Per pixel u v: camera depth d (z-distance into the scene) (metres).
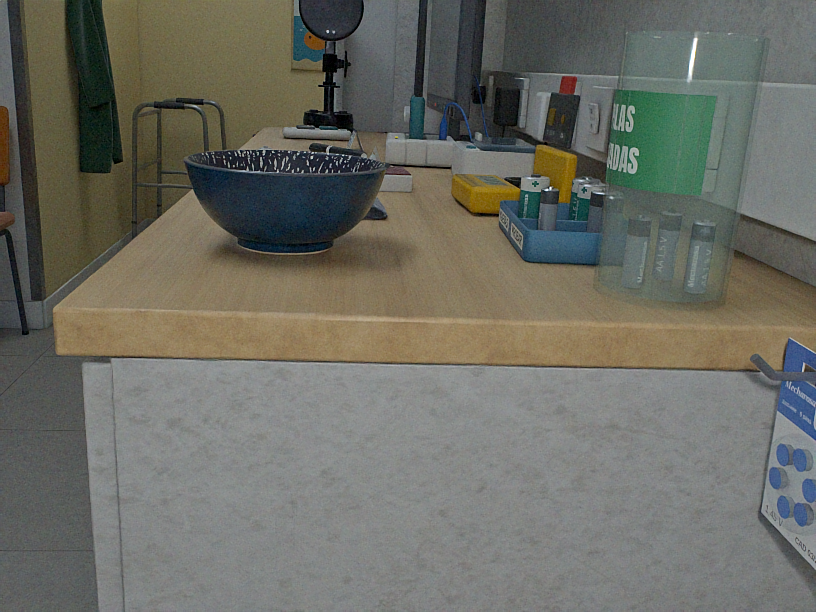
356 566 0.528
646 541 0.539
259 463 0.501
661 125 0.501
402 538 0.524
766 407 0.518
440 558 0.531
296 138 1.557
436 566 0.532
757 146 0.614
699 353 0.503
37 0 2.987
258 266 0.581
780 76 0.665
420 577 0.534
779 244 0.659
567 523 0.531
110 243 4.057
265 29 4.554
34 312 3.121
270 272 0.566
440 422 0.503
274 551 0.520
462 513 0.523
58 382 2.649
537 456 0.515
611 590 0.548
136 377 0.479
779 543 0.548
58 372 2.731
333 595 0.533
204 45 4.554
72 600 1.605
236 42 4.562
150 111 4.322
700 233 0.538
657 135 0.503
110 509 0.505
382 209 0.783
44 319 3.144
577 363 0.499
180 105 4.042
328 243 0.635
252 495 0.507
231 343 0.478
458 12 1.325
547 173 0.878
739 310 0.535
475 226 0.775
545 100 1.081
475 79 1.385
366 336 0.483
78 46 3.329
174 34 4.525
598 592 0.548
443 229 0.752
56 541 1.794
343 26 1.631
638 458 0.521
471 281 0.571
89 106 3.461
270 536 0.517
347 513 0.516
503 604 0.545
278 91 4.655
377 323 0.481
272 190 0.563
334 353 0.484
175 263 0.577
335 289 0.532
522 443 0.511
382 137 1.692
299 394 0.490
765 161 0.602
